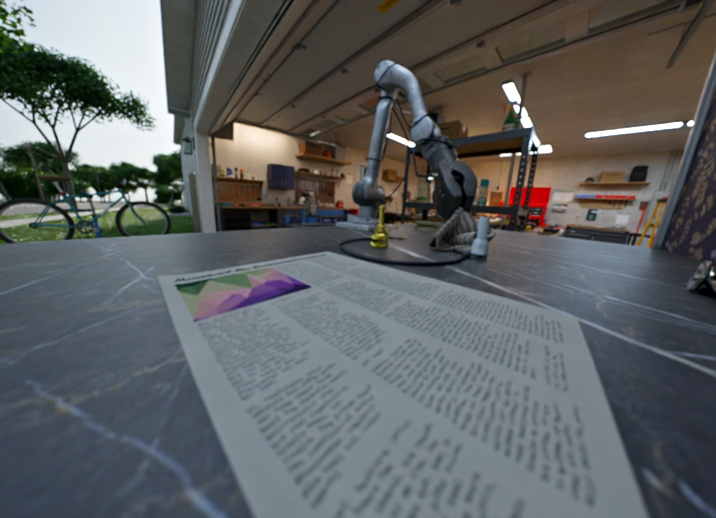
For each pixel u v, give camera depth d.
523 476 0.054
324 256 0.304
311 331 0.122
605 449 0.060
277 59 1.839
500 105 3.064
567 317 0.149
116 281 0.173
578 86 2.383
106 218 9.798
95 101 12.747
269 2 1.063
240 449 0.058
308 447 0.061
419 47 1.756
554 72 2.200
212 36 1.779
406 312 0.151
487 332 0.128
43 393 0.068
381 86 0.590
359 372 0.093
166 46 2.681
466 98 2.973
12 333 0.097
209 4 1.782
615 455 0.058
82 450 0.053
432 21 1.477
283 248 0.347
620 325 0.140
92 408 0.065
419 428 0.068
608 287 0.225
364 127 4.477
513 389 0.084
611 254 0.482
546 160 5.545
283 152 4.858
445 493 0.050
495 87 2.622
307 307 0.151
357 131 4.750
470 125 3.929
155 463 0.053
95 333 0.104
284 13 1.120
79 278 0.174
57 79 11.397
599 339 0.122
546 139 4.195
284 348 0.106
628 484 0.051
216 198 3.638
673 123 2.880
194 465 0.053
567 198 5.332
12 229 5.376
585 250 0.524
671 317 0.154
